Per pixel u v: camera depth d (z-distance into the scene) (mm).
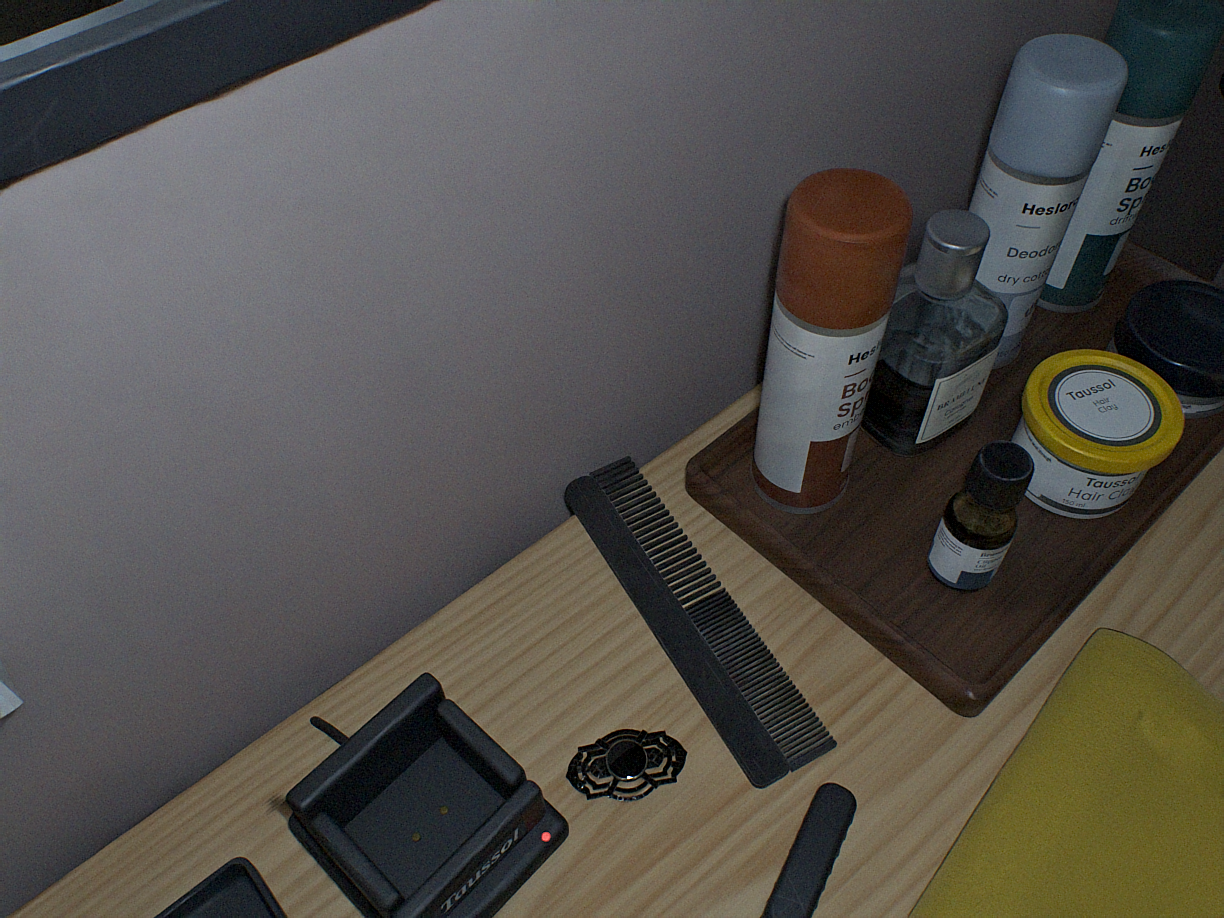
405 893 385
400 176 338
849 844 406
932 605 464
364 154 324
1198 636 458
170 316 312
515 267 403
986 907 372
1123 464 450
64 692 377
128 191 280
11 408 295
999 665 429
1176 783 410
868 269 378
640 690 448
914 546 483
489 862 378
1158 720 420
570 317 446
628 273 455
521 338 432
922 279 456
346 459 404
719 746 432
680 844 407
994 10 531
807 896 374
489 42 330
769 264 532
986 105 589
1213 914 381
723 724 433
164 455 342
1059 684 439
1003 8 536
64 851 432
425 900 358
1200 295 534
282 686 467
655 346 506
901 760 426
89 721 395
